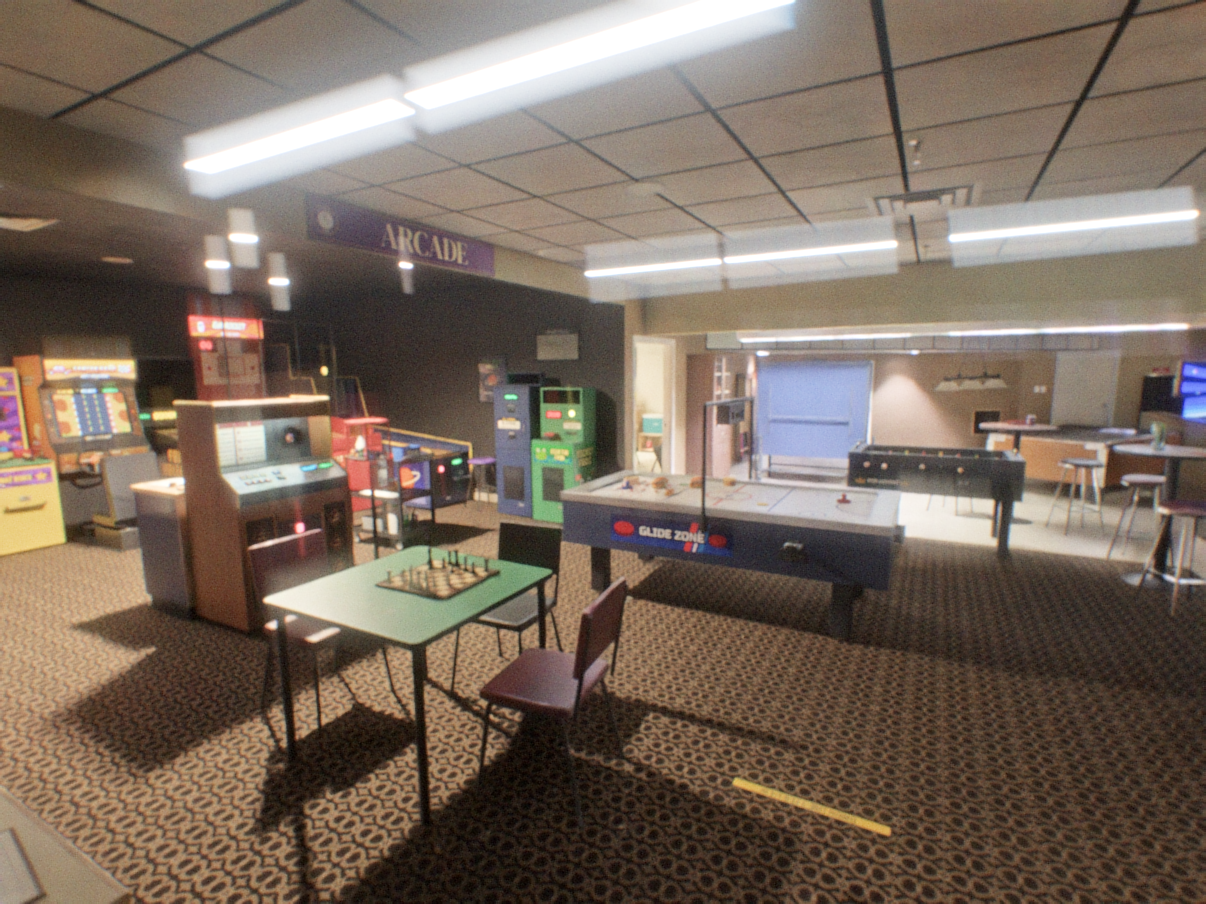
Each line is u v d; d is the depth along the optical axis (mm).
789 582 4816
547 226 4127
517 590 2633
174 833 2239
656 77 2032
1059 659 3509
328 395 8453
